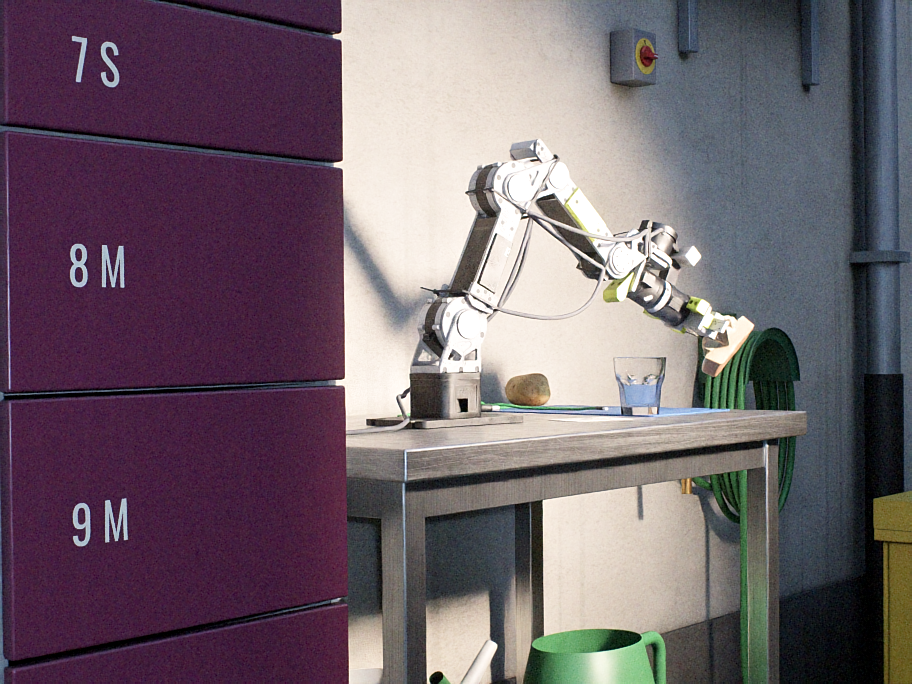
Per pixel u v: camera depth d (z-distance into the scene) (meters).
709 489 3.389
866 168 4.038
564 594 3.041
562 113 3.045
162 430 1.491
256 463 1.587
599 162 3.145
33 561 1.375
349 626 2.565
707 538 3.471
